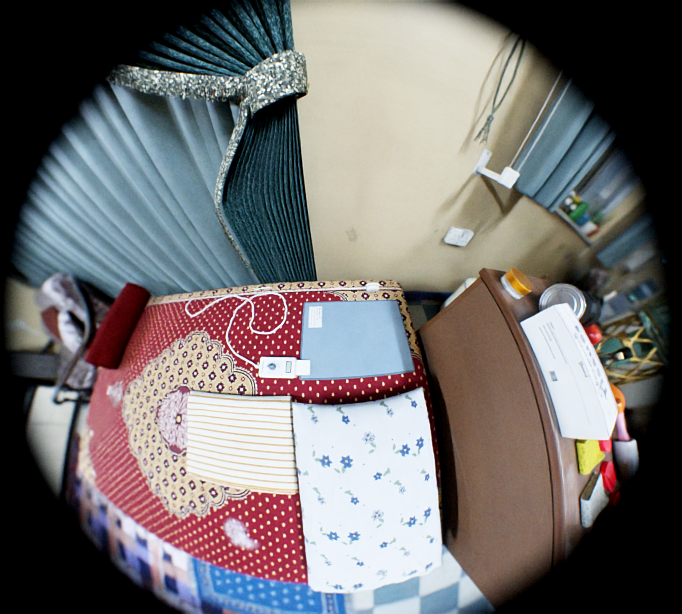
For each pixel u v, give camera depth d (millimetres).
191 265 564
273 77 94
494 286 234
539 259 613
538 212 353
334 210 506
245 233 436
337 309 560
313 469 244
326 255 715
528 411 140
